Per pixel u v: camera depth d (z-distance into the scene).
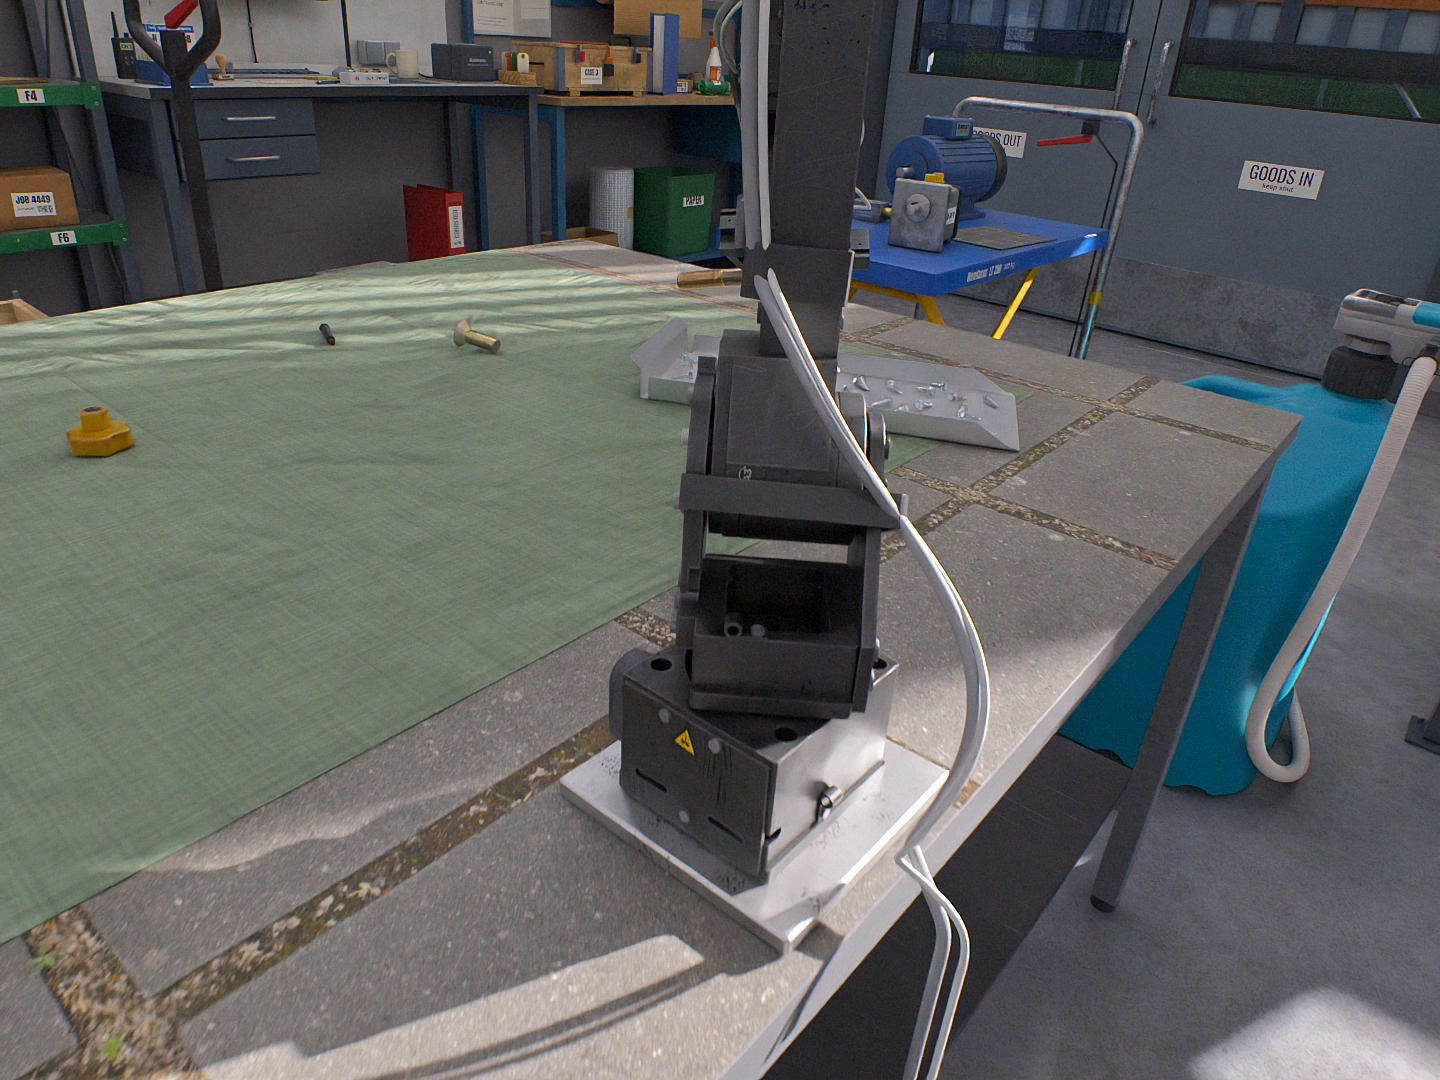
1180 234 4.066
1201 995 1.254
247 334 1.079
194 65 1.577
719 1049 0.345
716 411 0.387
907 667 0.569
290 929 0.379
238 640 0.552
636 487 0.770
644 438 0.865
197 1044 0.333
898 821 0.440
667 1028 0.352
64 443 0.785
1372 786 1.650
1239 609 1.445
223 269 3.390
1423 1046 1.196
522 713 0.510
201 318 1.127
